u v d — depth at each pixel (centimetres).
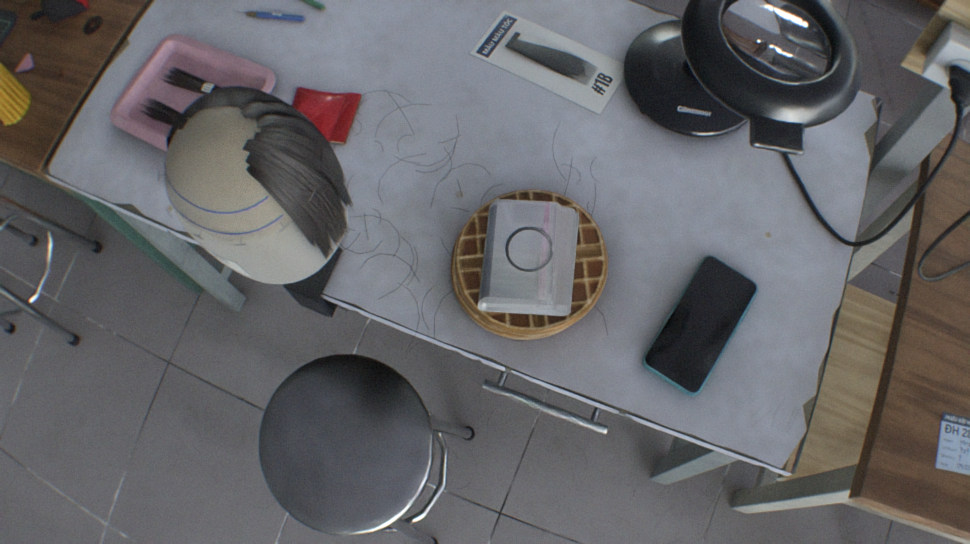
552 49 97.5
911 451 84.9
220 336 159.0
